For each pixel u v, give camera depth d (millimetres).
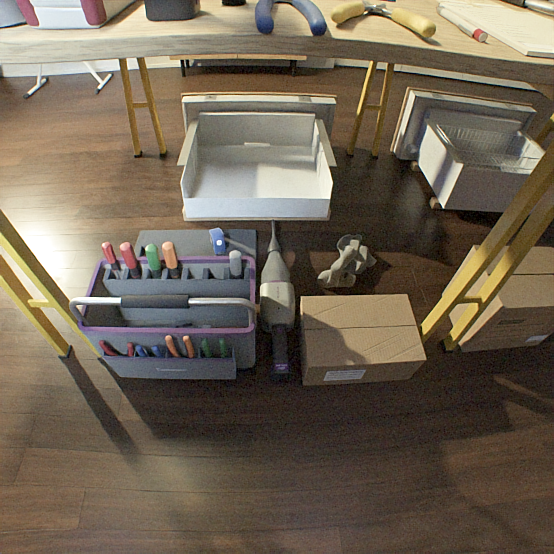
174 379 879
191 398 849
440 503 704
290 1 330
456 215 1365
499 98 2338
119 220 1246
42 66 2194
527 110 1404
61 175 1422
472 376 915
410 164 1585
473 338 908
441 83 2400
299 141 1482
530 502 705
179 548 630
